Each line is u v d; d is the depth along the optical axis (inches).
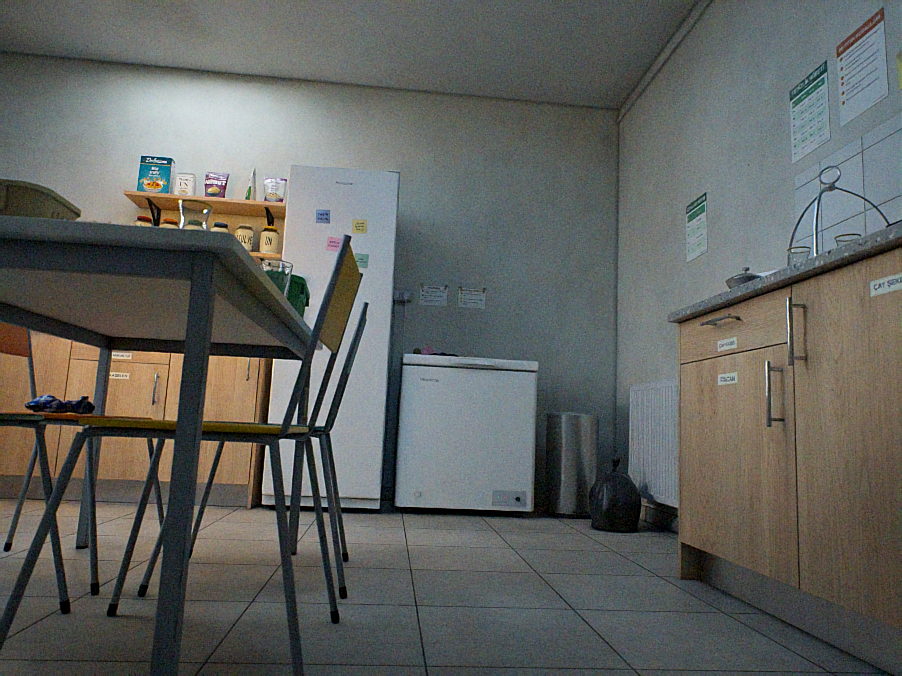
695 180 125.36
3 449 125.59
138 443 128.12
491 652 52.56
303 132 163.72
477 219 165.02
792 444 61.84
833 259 55.30
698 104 126.04
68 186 156.27
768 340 66.83
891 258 50.83
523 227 165.91
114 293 55.74
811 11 92.06
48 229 37.84
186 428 38.35
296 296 80.00
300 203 134.87
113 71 161.15
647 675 49.15
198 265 39.72
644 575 84.54
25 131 157.06
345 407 130.10
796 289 62.67
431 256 162.55
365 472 128.76
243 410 130.91
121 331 81.98
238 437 44.78
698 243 122.37
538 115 170.49
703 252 120.14
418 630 57.30
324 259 133.76
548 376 161.27
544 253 165.51
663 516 129.77
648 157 150.21
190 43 151.80
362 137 165.04
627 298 158.30
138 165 158.58
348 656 50.11
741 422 71.00
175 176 159.09
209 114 162.02
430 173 165.48
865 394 52.74
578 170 169.48
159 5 138.21
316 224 134.59
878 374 51.46
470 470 133.17
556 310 163.77
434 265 162.31
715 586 79.60
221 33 147.24
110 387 129.05
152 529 100.65
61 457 126.41
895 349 49.87
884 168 75.79
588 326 164.01
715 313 78.22
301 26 143.17
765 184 101.08
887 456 50.03
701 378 80.76
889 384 50.26
